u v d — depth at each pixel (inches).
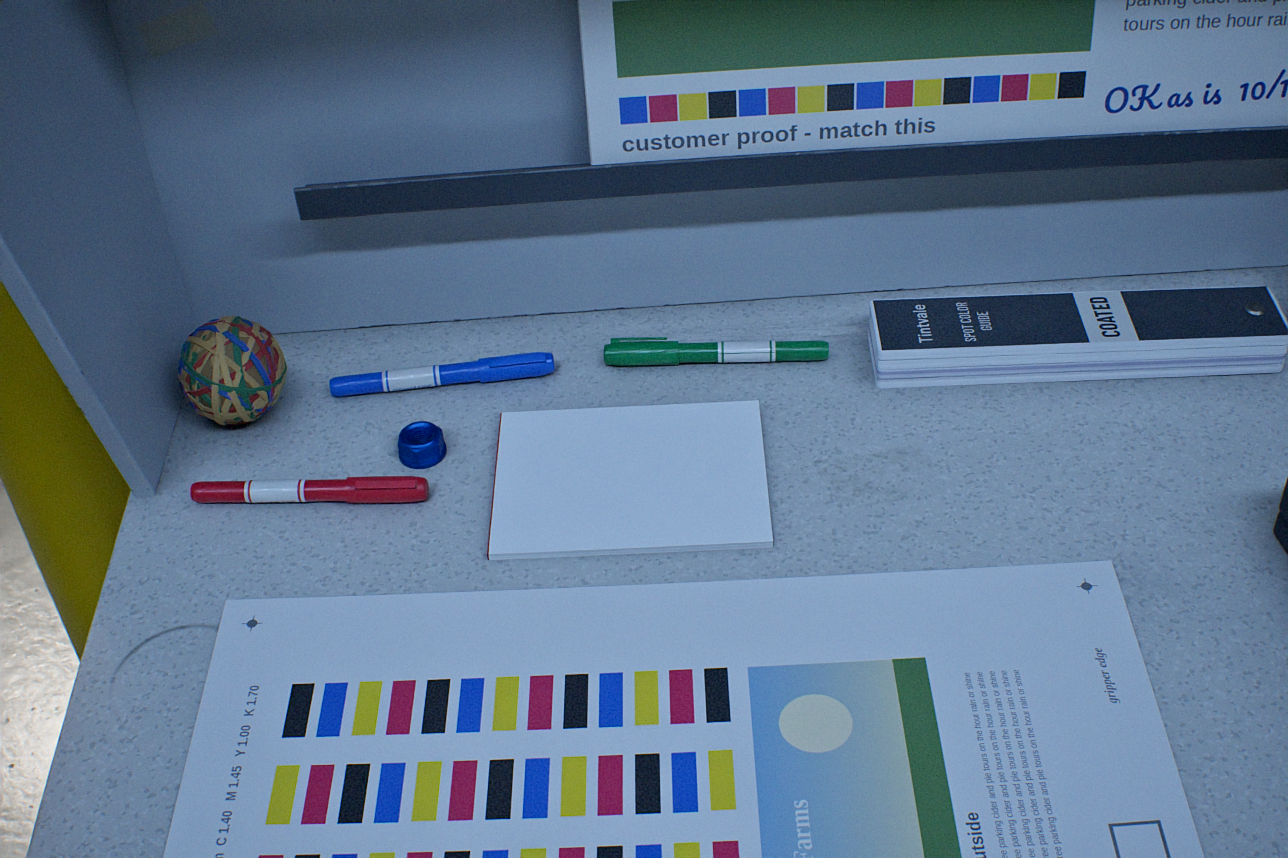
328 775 25.86
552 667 27.52
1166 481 30.48
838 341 34.50
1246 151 32.51
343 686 27.37
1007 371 32.85
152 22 30.53
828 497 30.63
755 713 26.50
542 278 35.11
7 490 37.71
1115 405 32.35
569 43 31.43
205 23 30.63
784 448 31.82
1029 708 26.25
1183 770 25.08
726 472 31.10
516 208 33.89
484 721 26.64
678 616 28.33
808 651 27.52
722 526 29.91
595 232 34.40
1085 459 31.10
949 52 31.19
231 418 32.27
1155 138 32.21
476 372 33.67
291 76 31.53
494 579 29.33
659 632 28.05
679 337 34.89
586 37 30.65
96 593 39.02
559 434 32.25
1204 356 32.58
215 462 32.33
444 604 28.82
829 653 27.46
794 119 31.92
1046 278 35.83
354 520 30.76
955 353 32.54
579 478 31.17
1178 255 35.59
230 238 33.96
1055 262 35.55
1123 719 25.93
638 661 27.54
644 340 34.86
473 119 32.43
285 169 32.93
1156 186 34.34
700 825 24.77
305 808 25.35
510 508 30.59
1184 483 30.41
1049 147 32.25
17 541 85.30
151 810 25.45
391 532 30.45
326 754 26.21
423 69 31.61
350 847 24.71
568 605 28.67
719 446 31.72
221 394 31.79
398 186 32.05
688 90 31.43
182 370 32.12
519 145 32.89
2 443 36.04
